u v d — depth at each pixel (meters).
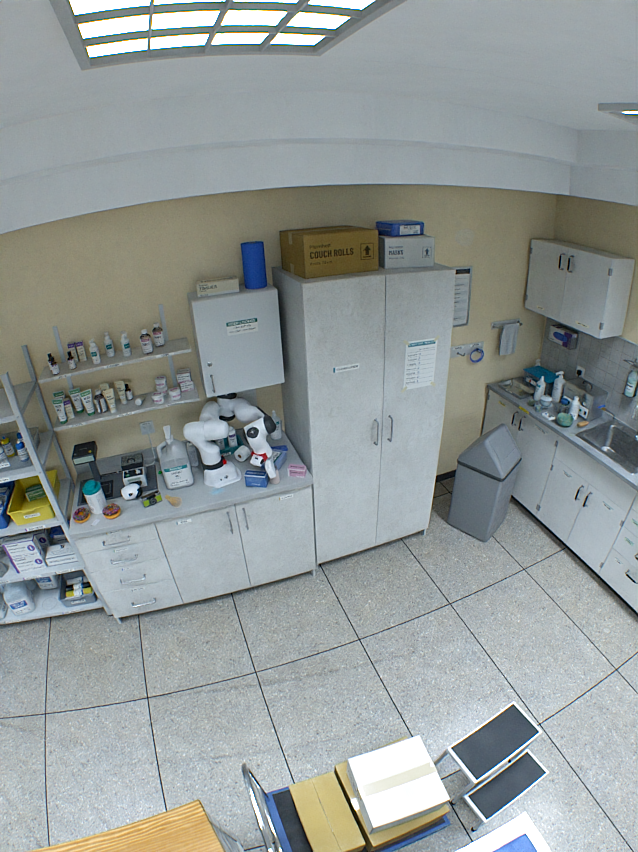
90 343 2.189
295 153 1.796
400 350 2.393
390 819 1.141
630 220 2.321
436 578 2.879
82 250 2.123
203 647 2.511
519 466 3.282
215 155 1.699
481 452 2.857
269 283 2.554
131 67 0.920
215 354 2.380
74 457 2.314
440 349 2.477
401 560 3.060
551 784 1.522
